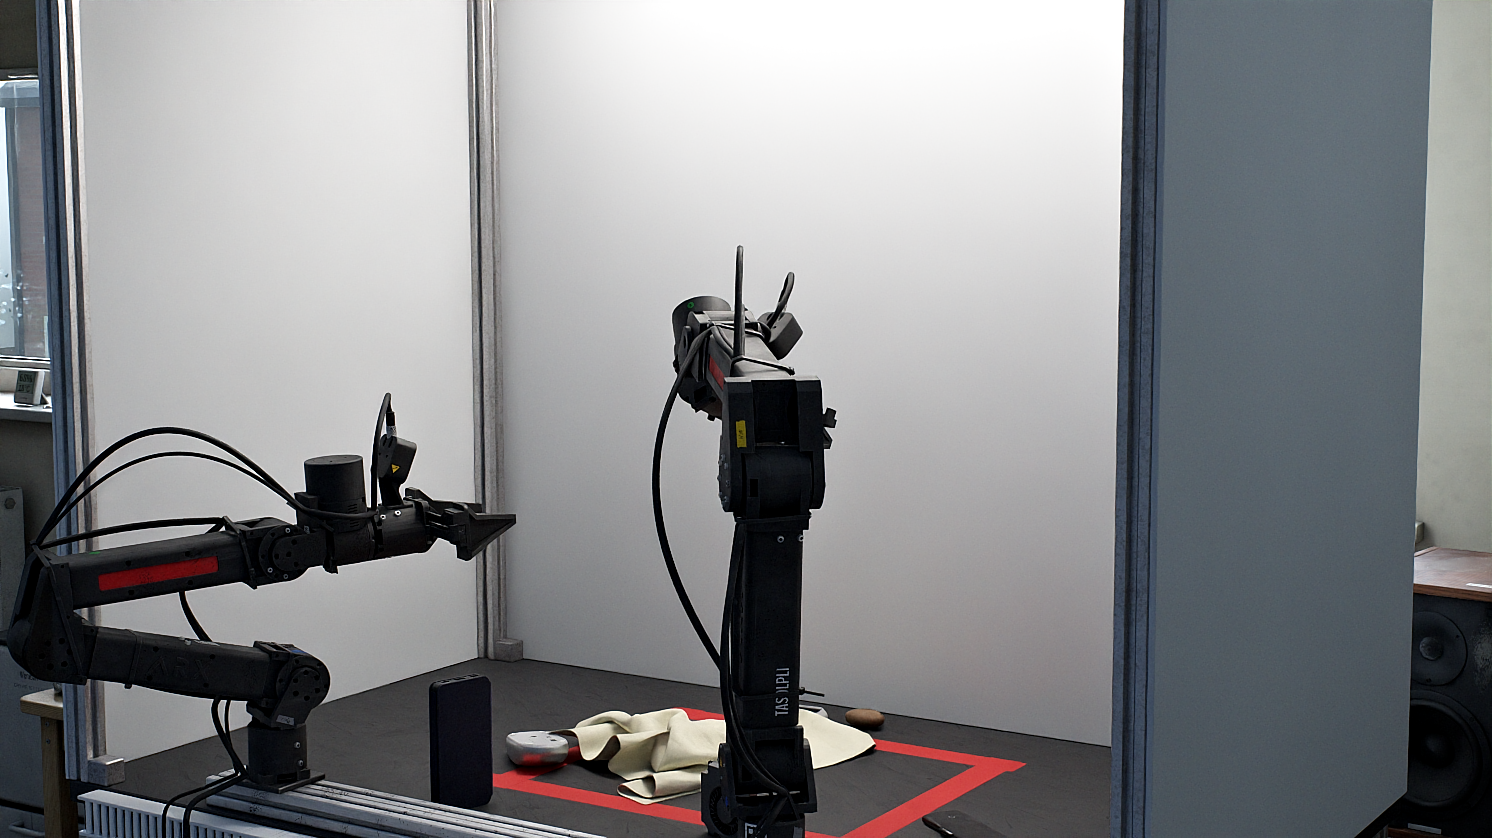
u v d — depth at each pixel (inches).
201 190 99.10
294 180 104.11
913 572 104.04
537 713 105.81
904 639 104.67
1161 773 67.30
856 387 104.77
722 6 106.84
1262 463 73.72
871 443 104.62
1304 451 77.53
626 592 113.55
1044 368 99.26
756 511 73.84
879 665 105.57
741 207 107.37
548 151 113.55
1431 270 111.49
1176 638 67.73
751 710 75.57
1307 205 76.21
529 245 114.84
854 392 104.86
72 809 145.32
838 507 105.98
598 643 114.88
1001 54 98.93
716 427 109.45
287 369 104.44
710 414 85.88
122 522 96.27
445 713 88.69
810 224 105.30
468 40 114.24
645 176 110.34
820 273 105.26
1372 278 83.40
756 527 74.00
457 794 89.45
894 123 102.27
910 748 99.14
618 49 110.49
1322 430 79.17
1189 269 66.85
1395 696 89.60
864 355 104.36
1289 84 73.81
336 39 105.99
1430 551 106.67
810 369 106.09
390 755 98.26
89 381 92.75
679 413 110.60
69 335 91.77
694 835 86.25
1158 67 64.42
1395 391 87.00
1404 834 99.79
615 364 112.51
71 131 91.51
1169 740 67.73
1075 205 97.66
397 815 85.05
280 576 87.85
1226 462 70.68
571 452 114.64
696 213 108.86
